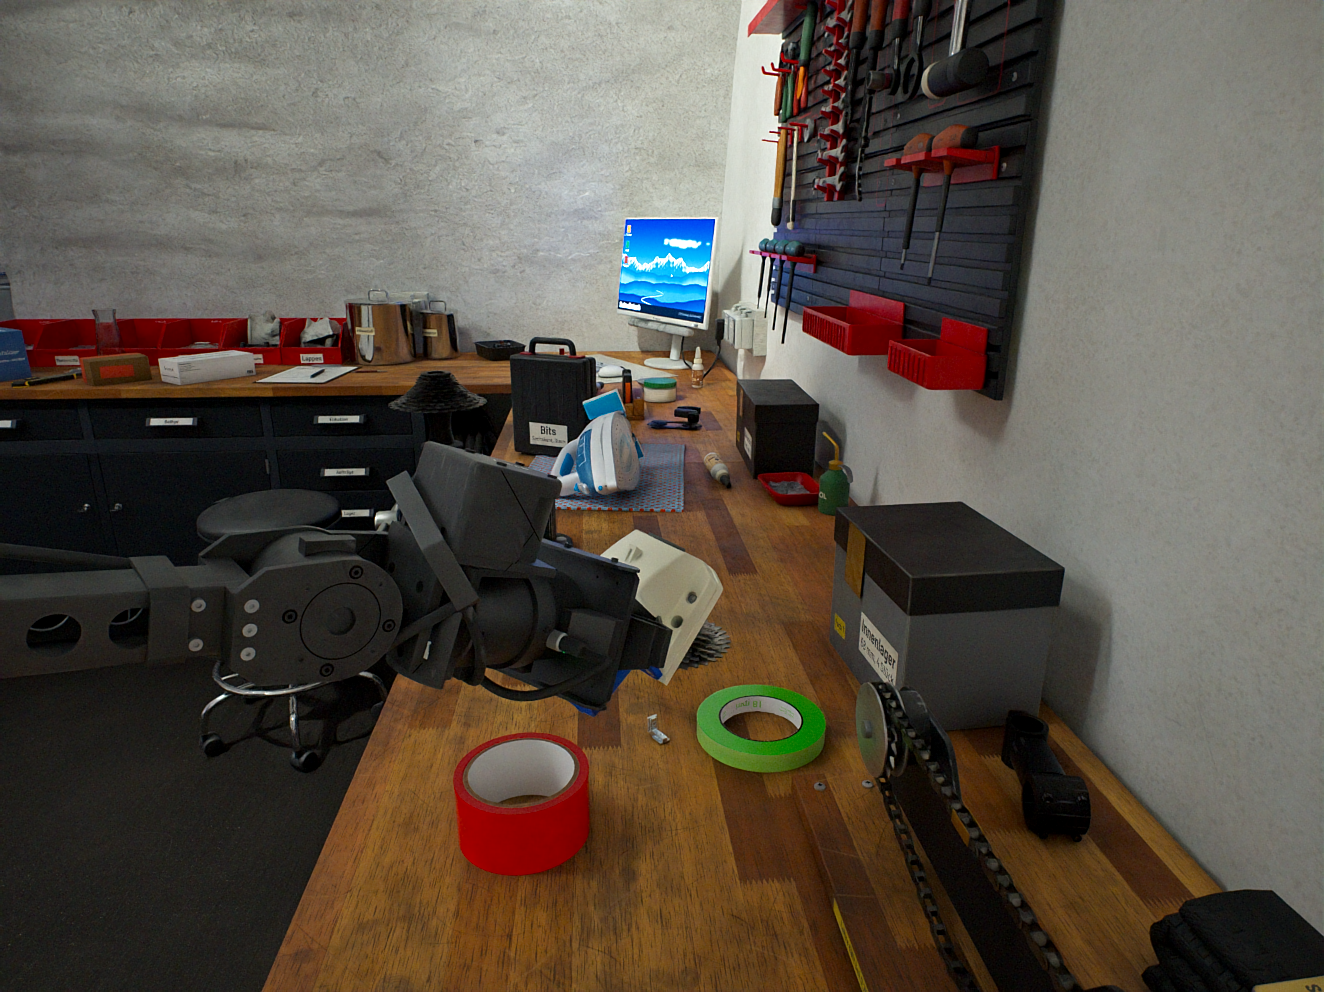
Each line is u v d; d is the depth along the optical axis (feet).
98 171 9.499
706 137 9.764
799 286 6.288
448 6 8.586
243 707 7.907
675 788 2.470
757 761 2.535
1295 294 1.945
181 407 8.546
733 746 2.568
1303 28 1.905
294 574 1.238
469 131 9.493
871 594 2.882
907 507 3.173
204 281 10.241
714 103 9.508
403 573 1.474
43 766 7.041
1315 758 1.916
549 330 10.906
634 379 8.885
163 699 8.034
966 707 2.733
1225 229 2.155
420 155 9.602
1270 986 1.501
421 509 1.453
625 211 10.198
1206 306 2.229
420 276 10.403
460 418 9.428
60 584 1.133
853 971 1.868
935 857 2.069
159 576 1.203
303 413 8.663
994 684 2.722
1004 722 2.774
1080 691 2.846
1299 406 1.941
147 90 8.957
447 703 2.902
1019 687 2.741
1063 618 2.944
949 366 3.232
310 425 8.706
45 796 6.674
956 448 3.793
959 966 1.718
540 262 10.478
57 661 1.108
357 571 1.299
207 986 5.022
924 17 3.529
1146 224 2.462
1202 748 2.275
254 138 9.393
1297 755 1.966
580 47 8.934
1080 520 2.830
